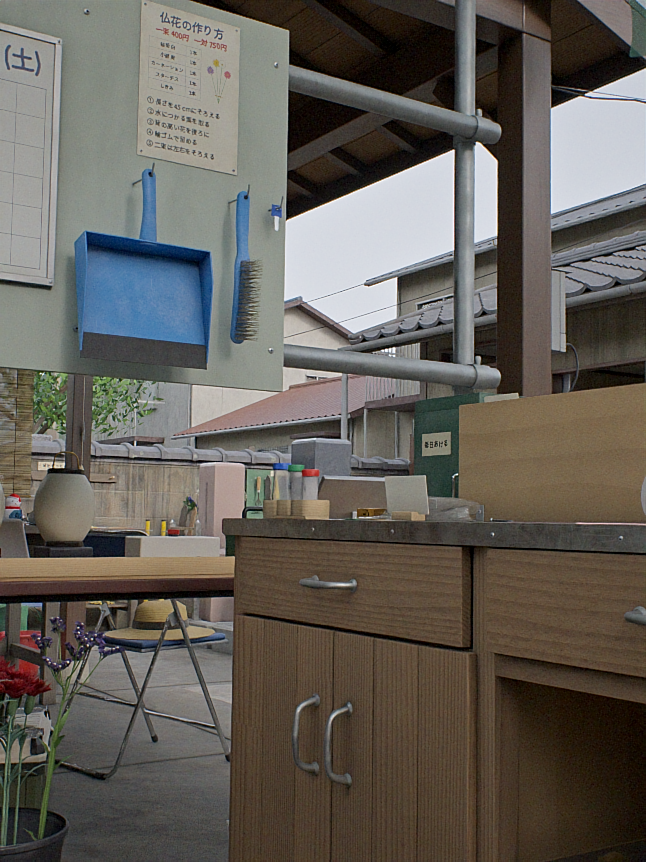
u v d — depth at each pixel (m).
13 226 1.857
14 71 1.873
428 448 2.211
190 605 7.474
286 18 3.500
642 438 1.629
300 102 3.946
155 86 2.030
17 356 1.859
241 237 2.042
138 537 2.429
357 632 1.723
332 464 6.503
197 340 1.972
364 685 1.669
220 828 2.975
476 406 1.946
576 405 1.744
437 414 2.193
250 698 1.957
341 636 1.728
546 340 2.889
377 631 1.649
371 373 2.300
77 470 2.355
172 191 2.039
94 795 3.304
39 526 2.334
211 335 2.068
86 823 3.003
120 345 1.882
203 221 2.072
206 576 2.398
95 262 1.900
